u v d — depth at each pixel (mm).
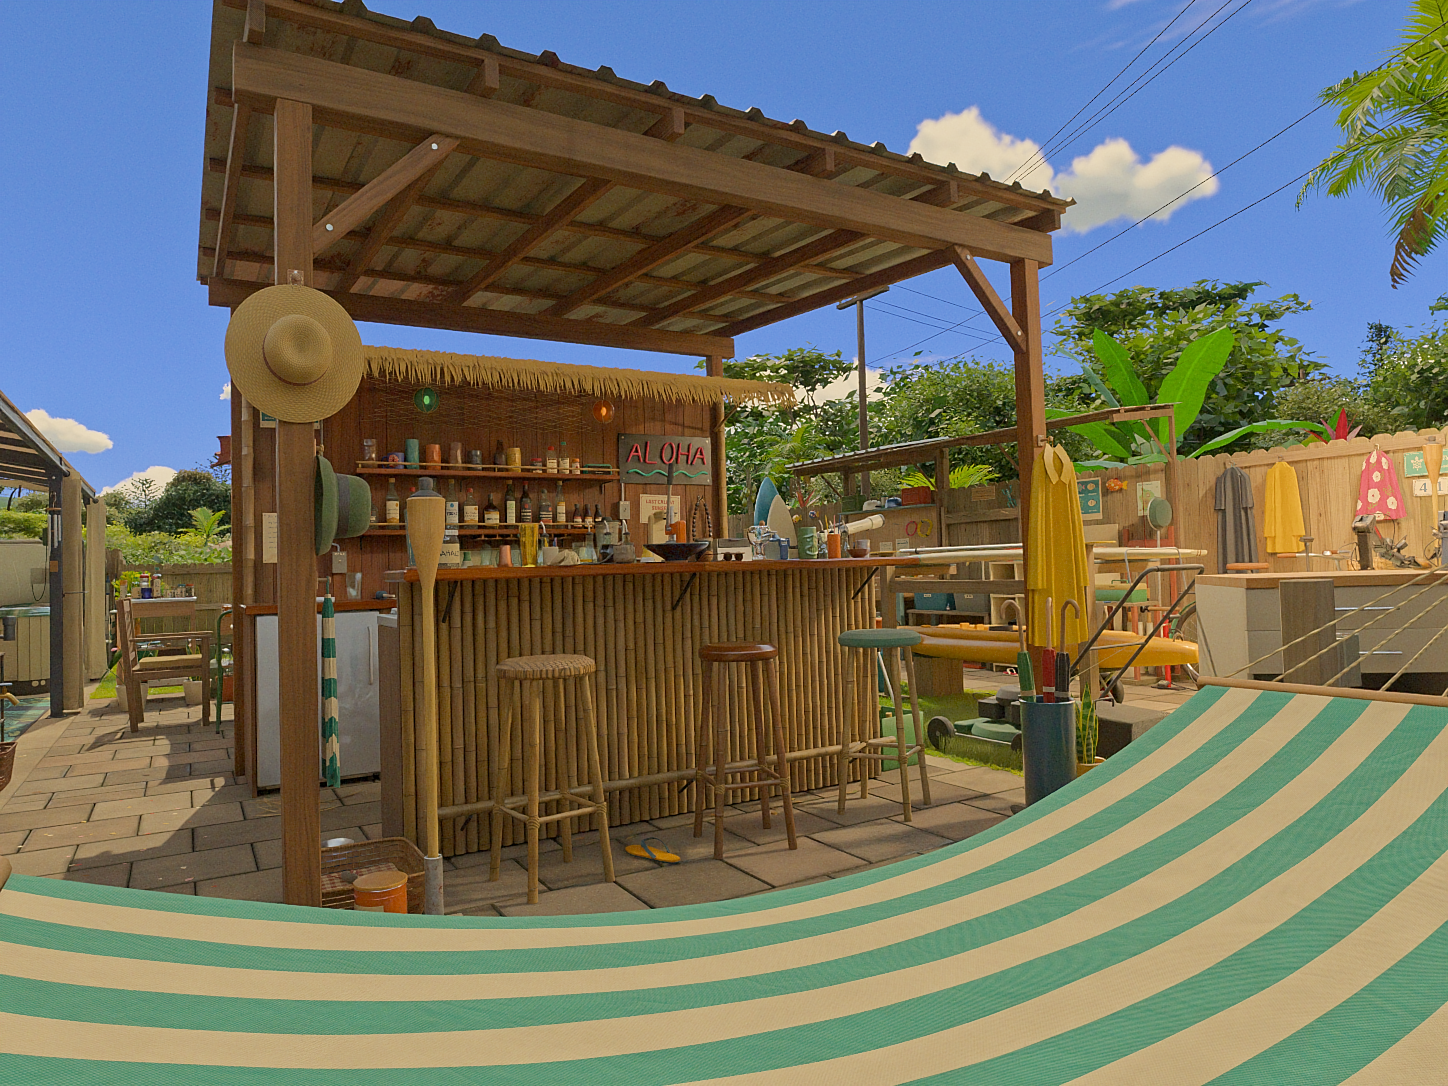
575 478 5600
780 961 881
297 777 2432
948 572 7132
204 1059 533
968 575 9436
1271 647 3286
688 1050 679
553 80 2868
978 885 1091
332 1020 630
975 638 6175
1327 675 2196
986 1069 678
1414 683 3560
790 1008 768
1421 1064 674
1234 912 948
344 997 670
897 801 3893
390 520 5088
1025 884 1077
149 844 3556
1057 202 4061
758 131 3250
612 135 3010
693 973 838
